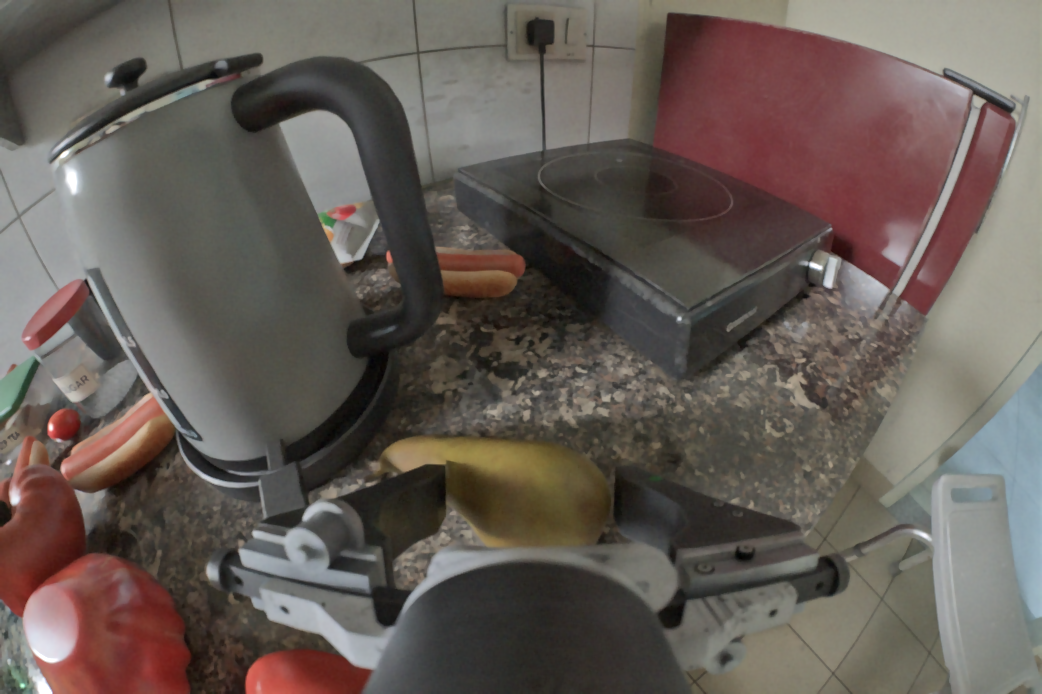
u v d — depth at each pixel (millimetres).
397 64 405
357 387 219
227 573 74
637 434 232
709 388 257
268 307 152
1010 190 387
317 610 68
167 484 188
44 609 55
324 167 441
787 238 294
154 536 159
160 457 202
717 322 240
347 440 205
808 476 202
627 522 146
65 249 254
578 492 144
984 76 322
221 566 74
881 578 767
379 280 356
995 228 455
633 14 508
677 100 577
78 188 73
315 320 180
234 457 174
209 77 97
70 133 61
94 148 70
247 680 92
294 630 140
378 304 328
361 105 119
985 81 326
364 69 116
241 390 154
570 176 378
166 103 83
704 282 238
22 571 61
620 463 217
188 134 96
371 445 225
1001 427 1065
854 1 489
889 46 489
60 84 147
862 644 641
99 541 143
